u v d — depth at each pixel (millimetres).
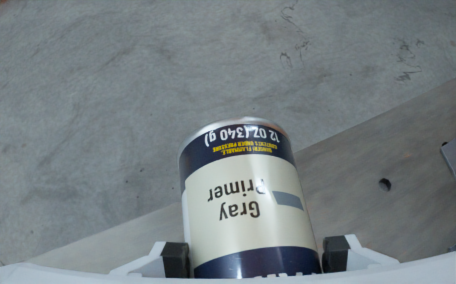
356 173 382
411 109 410
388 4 1672
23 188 1381
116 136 1451
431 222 350
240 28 1640
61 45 1699
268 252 151
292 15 1657
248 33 1624
